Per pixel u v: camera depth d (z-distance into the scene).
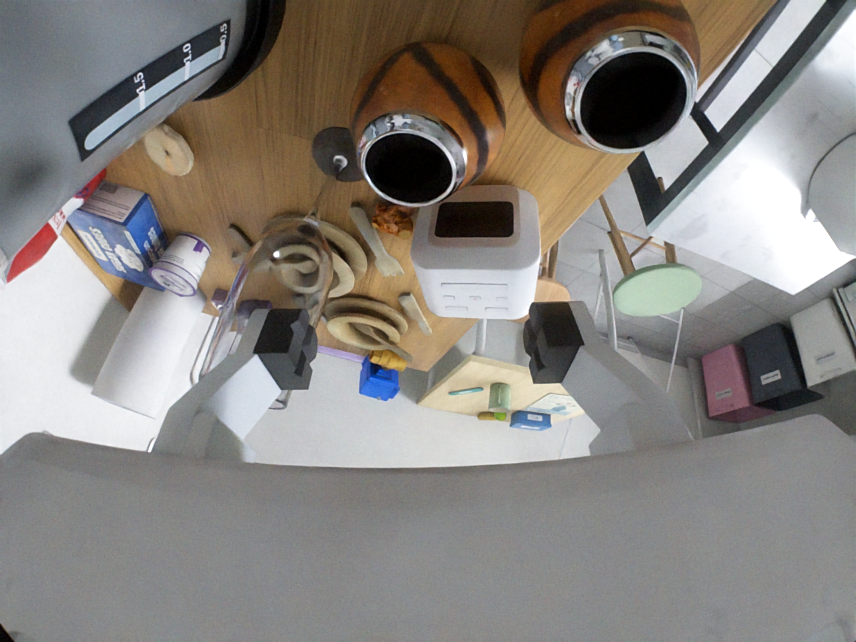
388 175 0.234
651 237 1.186
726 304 1.792
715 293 1.723
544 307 0.089
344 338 0.550
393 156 0.248
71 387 0.415
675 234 0.432
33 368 0.330
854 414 1.478
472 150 0.181
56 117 0.083
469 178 0.203
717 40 0.155
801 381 1.624
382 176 0.202
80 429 0.444
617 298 1.167
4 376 0.279
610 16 0.112
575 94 0.132
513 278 0.255
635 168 0.495
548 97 0.151
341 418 1.538
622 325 2.174
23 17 0.057
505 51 0.195
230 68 0.190
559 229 0.329
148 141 0.265
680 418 0.064
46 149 0.085
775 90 0.245
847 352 1.347
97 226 0.325
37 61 0.067
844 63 0.185
